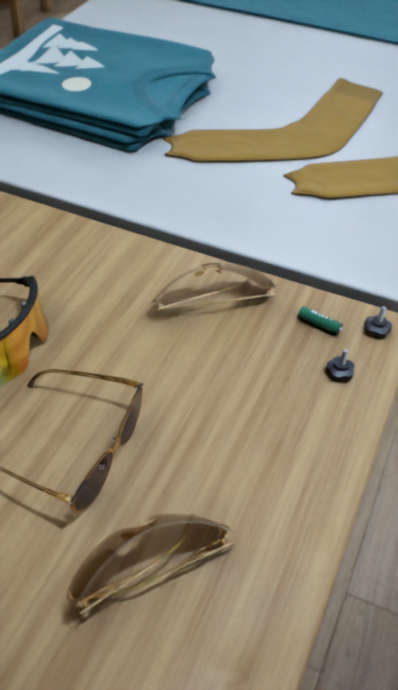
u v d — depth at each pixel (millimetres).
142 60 1137
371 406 701
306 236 888
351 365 723
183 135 1042
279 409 695
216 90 1148
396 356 748
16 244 865
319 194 942
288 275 855
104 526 604
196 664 526
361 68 1214
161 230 895
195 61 1143
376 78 1189
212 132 1046
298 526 608
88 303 795
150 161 1000
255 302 802
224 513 615
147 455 655
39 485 588
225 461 652
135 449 659
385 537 1432
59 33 1201
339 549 594
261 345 755
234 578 574
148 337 760
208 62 1143
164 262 848
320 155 1012
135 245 869
